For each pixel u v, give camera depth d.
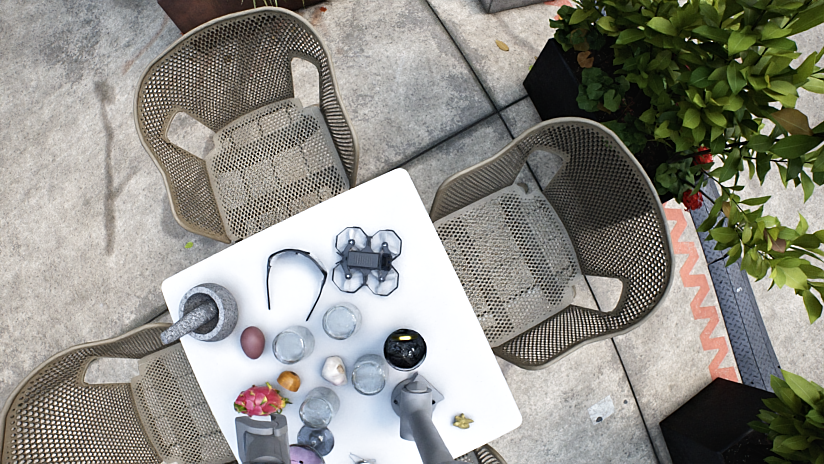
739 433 1.219
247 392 0.802
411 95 1.757
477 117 1.751
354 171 1.146
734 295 1.630
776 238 0.787
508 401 0.882
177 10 1.420
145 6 1.810
